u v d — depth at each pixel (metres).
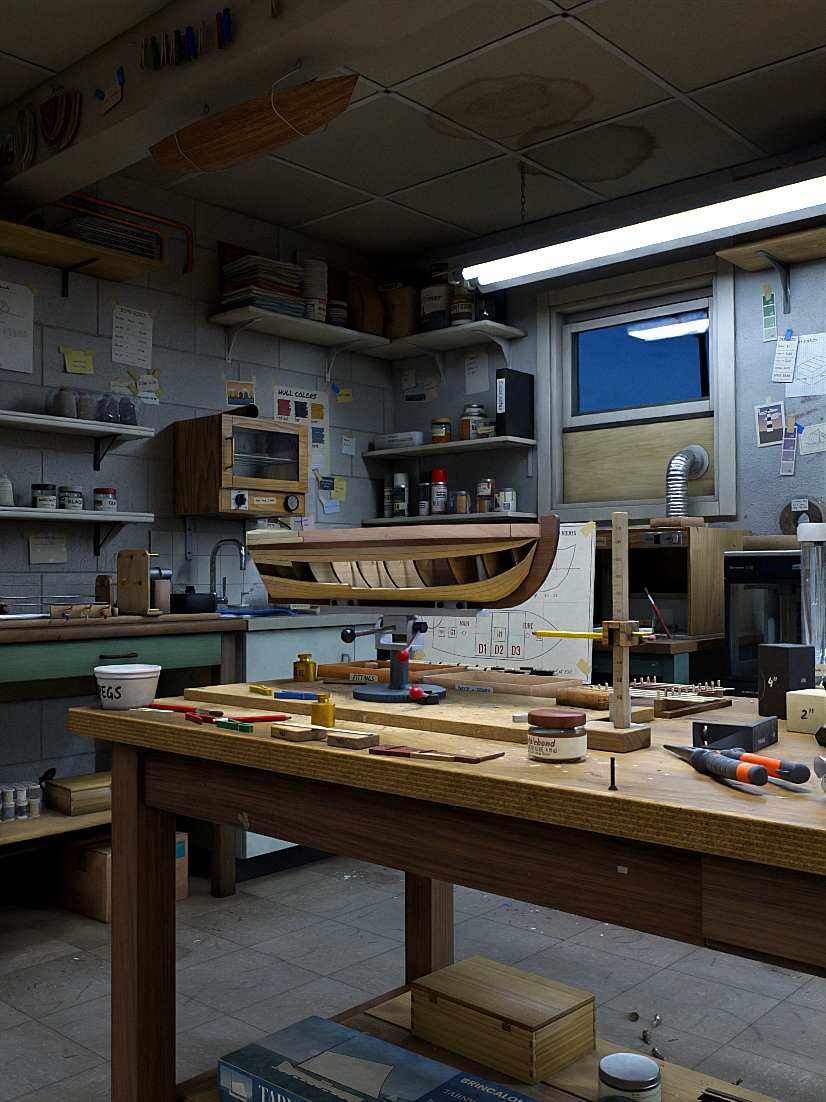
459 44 2.759
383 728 1.381
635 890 1.000
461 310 4.079
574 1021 1.679
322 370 4.350
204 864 3.624
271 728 1.313
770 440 3.497
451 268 3.697
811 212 3.044
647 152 3.472
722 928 0.926
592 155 3.495
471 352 4.365
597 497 3.999
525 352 4.180
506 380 3.994
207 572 3.888
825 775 0.923
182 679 3.577
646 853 0.992
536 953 2.762
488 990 1.741
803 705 1.322
